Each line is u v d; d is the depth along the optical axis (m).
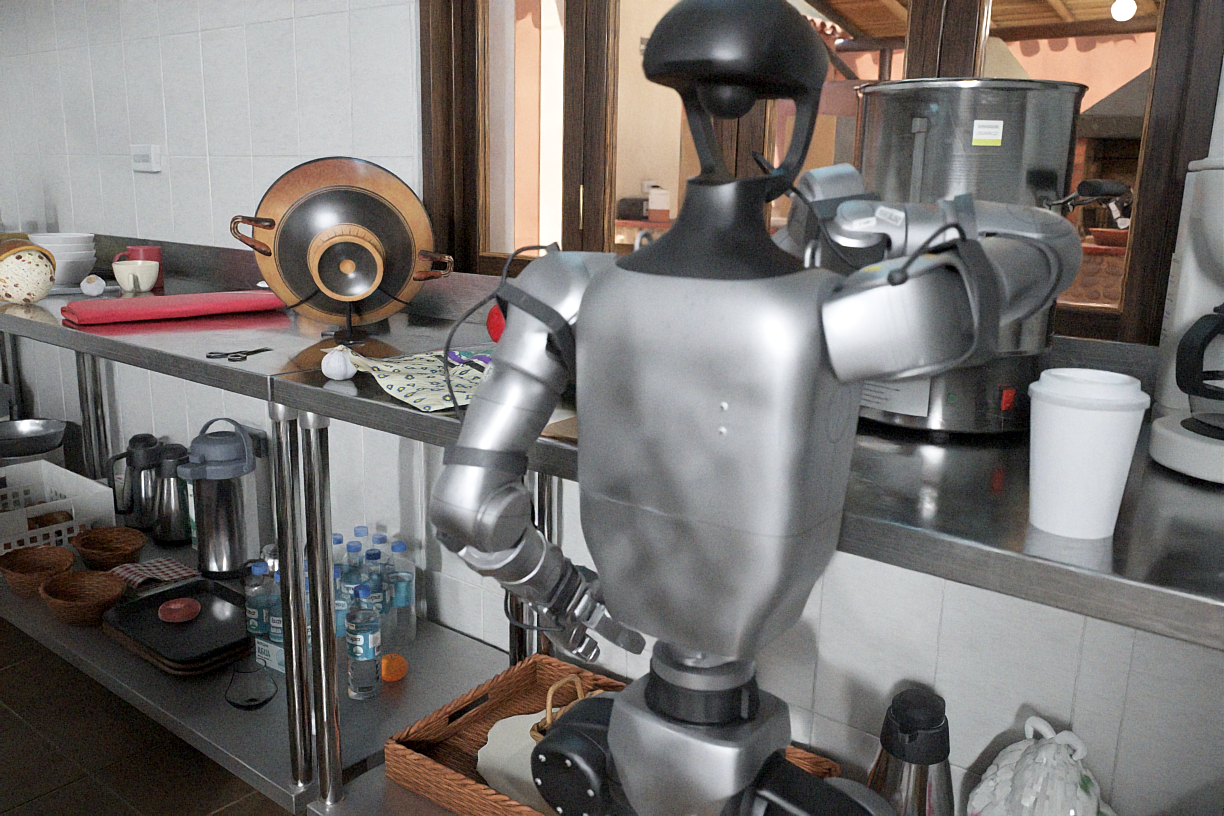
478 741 1.763
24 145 3.223
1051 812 1.256
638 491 0.747
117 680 1.960
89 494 2.581
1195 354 0.970
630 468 0.747
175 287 2.499
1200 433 1.028
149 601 2.217
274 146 2.386
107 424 3.041
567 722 0.899
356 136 2.193
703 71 0.662
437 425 1.223
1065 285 0.762
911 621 1.554
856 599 1.608
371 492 2.367
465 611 2.221
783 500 0.685
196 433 2.834
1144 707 1.360
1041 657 1.437
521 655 2.020
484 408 0.796
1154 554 0.807
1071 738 1.279
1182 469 1.019
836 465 0.729
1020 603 1.443
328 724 1.550
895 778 1.399
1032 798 1.278
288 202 1.691
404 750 1.618
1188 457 1.011
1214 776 1.319
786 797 0.775
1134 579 0.755
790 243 0.881
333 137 2.243
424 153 2.084
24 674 2.374
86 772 1.998
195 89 2.557
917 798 1.387
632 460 0.744
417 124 2.070
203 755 2.061
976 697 1.508
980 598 1.479
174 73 2.607
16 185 3.308
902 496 0.943
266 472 2.638
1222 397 0.996
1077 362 1.307
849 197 0.808
